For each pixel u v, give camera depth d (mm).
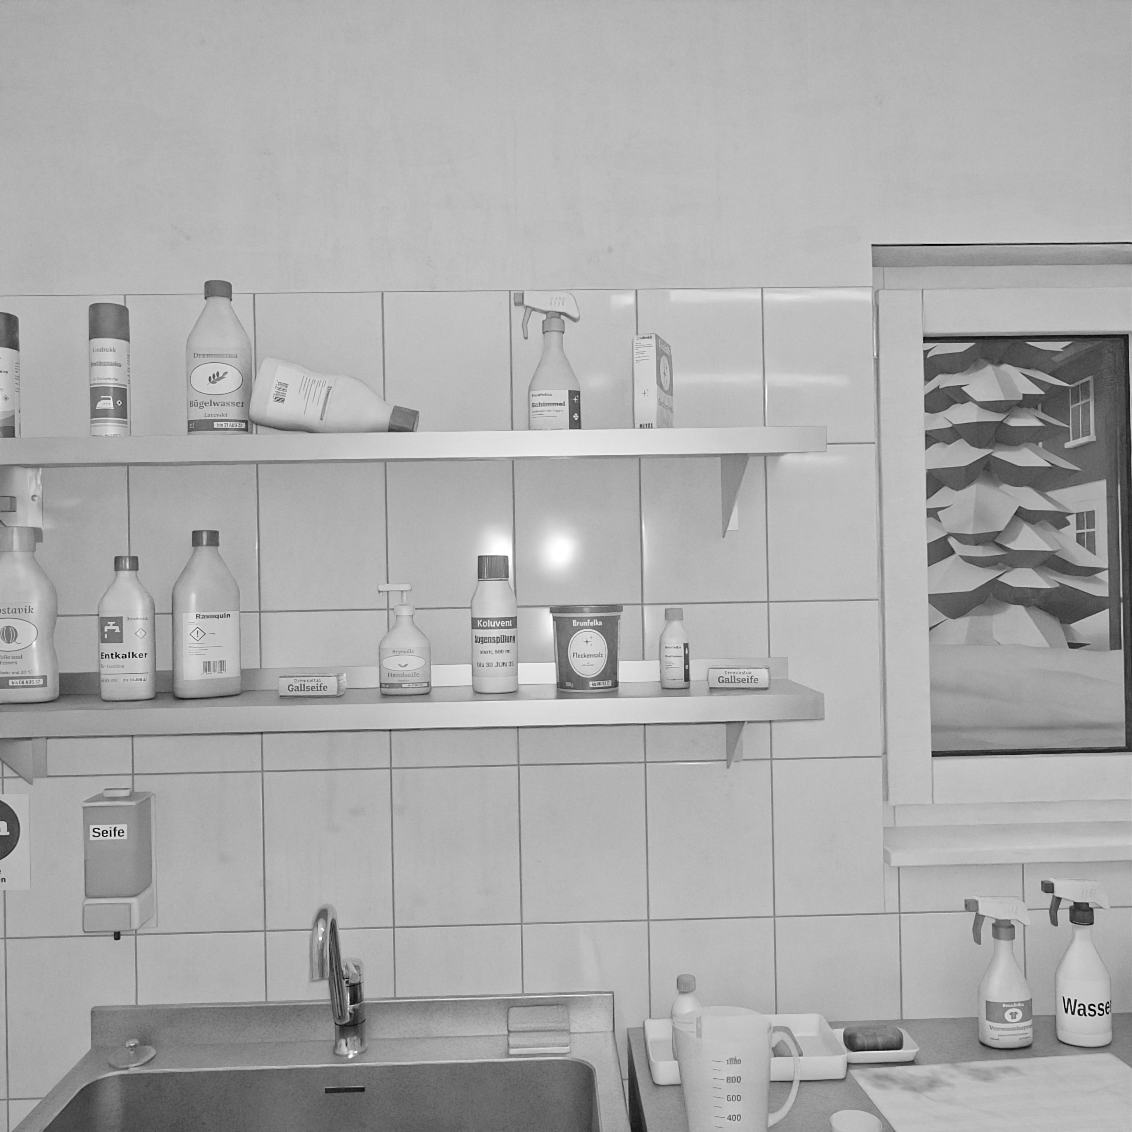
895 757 1840
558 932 1712
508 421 1714
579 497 1716
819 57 1733
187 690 1578
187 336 1700
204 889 1696
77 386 1694
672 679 1593
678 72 1726
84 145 1698
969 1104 1442
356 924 1702
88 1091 1560
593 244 1721
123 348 1571
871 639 1729
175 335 1699
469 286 1715
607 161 1722
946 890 1730
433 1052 1634
